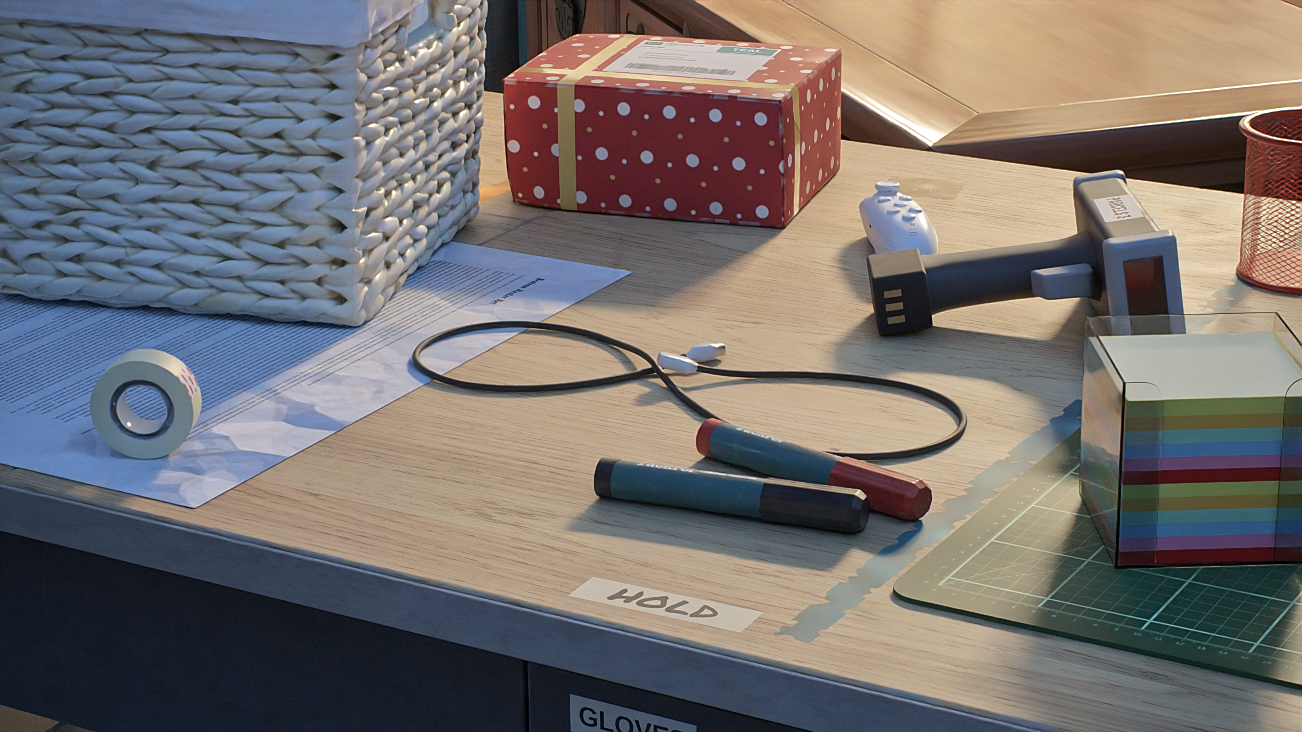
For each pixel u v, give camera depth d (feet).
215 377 5.301
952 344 5.429
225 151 5.484
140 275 5.600
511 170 6.298
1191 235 6.066
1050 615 4.253
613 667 4.276
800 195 6.237
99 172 5.553
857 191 6.411
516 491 4.762
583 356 5.391
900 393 5.181
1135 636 4.181
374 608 4.484
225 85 5.419
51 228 5.635
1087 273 5.370
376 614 4.486
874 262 5.525
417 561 4.493
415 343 5.467
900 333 5.493
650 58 6.381
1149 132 7.309
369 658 4.706
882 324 5.446
